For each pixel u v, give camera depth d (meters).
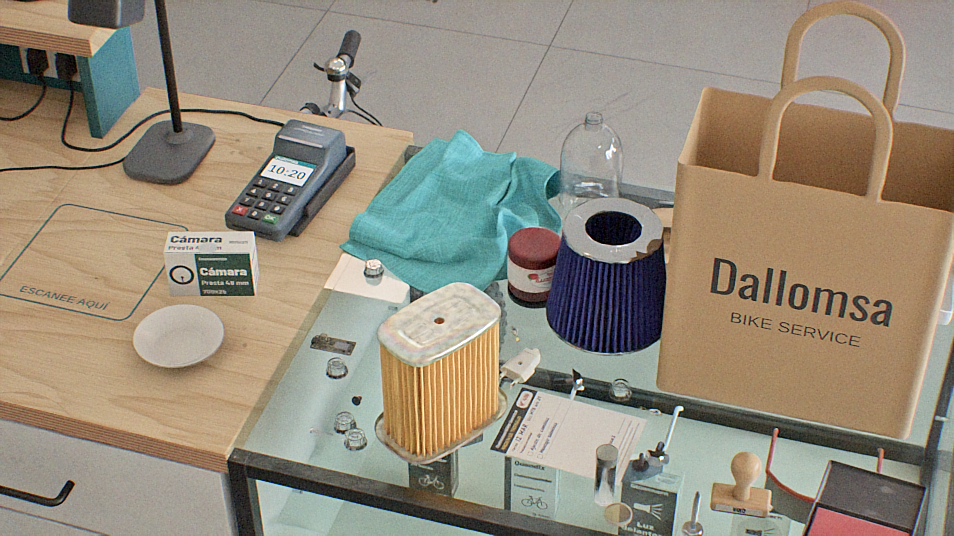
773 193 1.597
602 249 1.766
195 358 1.851
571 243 1.775
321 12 4.223
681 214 1.648
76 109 2.260
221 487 1.784
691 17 4.192
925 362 1.676
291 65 4.027
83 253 2.012
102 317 1.918
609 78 3.969
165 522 1.861
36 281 1.971
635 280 1.774
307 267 1.988
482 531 1.693
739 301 1.698
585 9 4.224
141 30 4.167
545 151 3.734
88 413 1.794
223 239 1.923
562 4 4.245
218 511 1.814
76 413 1.794
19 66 2.301
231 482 1.772
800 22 1.631
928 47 4.080
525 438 1.760
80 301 1.941
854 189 1.740
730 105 1.721
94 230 2.048
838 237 1.607
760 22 4.172
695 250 1.674
